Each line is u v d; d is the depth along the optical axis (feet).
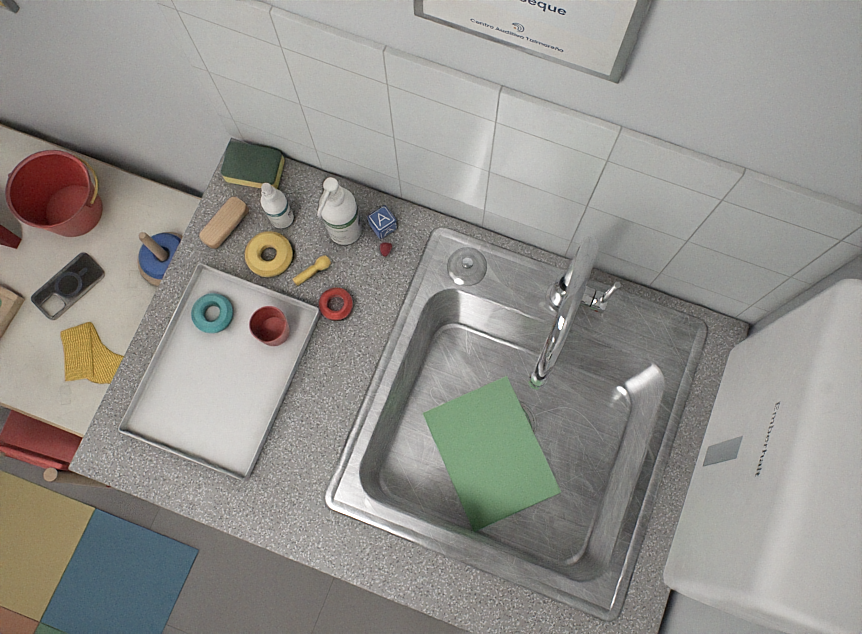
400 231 4.663
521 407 4.929
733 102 2.811
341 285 4.586
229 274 4.519
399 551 4.231
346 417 4.403
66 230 5.767
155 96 4.778
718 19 2.466
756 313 4.365
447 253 4.621
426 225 4.672
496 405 4.933
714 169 3.183
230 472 4.326
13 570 7.070
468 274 4.564
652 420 4.425
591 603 4.157
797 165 3.020
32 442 6.362
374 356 4.485
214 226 4.556
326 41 3.374
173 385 4.443
